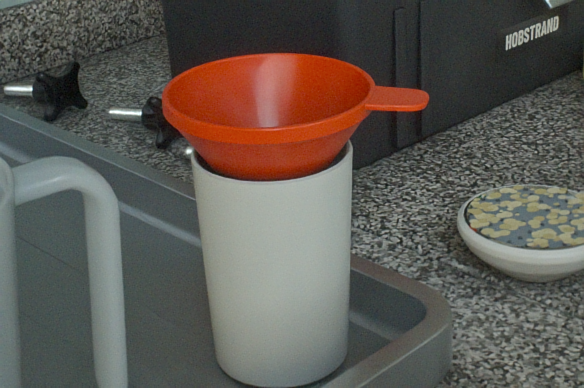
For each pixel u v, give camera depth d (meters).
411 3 0.769
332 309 0.534
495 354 0.565
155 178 0.700
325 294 0.528
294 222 0.509
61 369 0.559
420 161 0.783
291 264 0.515
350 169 0.530
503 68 0.859
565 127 0.829
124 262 0.657
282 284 0.517
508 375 0.549
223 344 0.542
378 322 0.582
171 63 0.884
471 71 0.832
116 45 1.038
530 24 0.871
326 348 0.537
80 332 0.588
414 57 0.784
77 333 0.588
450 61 0.813
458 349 0.571
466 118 0.842
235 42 0.817
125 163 0.723
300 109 0.564
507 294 0.617
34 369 0.560
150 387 0.541
